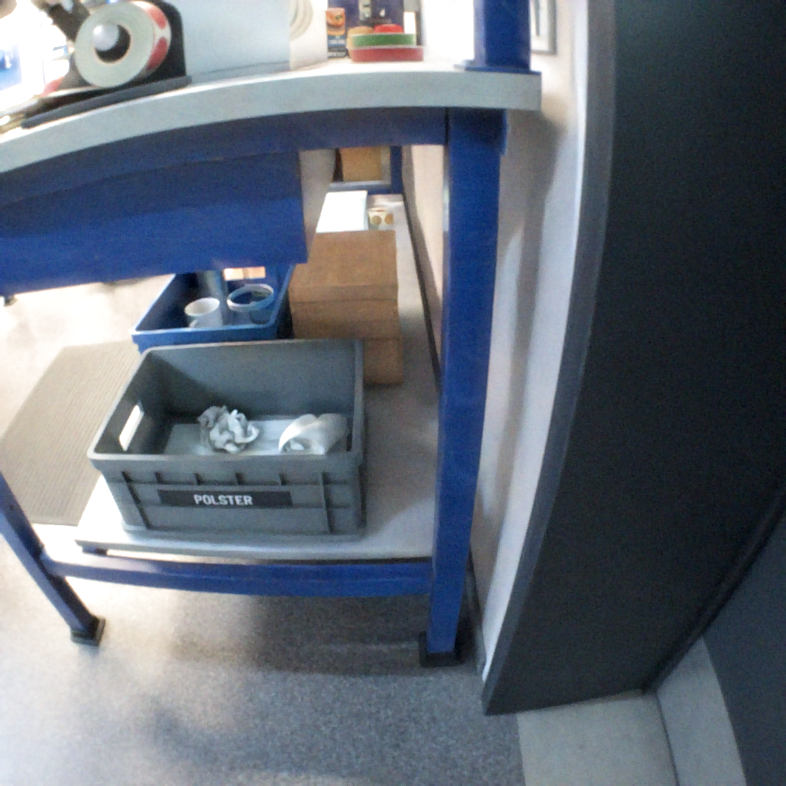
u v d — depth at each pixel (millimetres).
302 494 735
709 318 370
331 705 820
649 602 597
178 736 748
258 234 526
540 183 488
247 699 824
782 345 383
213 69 510
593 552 524
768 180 302
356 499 746
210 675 861
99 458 692
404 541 785
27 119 403
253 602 1005
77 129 359
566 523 494
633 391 408
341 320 1027
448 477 626
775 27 233
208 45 493
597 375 399
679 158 301
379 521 819
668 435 435
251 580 754
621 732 717
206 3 464
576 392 409
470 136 415
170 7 417
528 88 355
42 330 2025
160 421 973
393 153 2161
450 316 510
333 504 746
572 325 413
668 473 462
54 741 689
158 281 2334
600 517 492
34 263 528
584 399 411
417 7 1484
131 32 385
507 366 690
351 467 698
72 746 689
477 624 890
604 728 731
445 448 601
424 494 862
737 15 235
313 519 764
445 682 851
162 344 1006
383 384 1114
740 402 417
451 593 762
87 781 635
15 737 671
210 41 491
